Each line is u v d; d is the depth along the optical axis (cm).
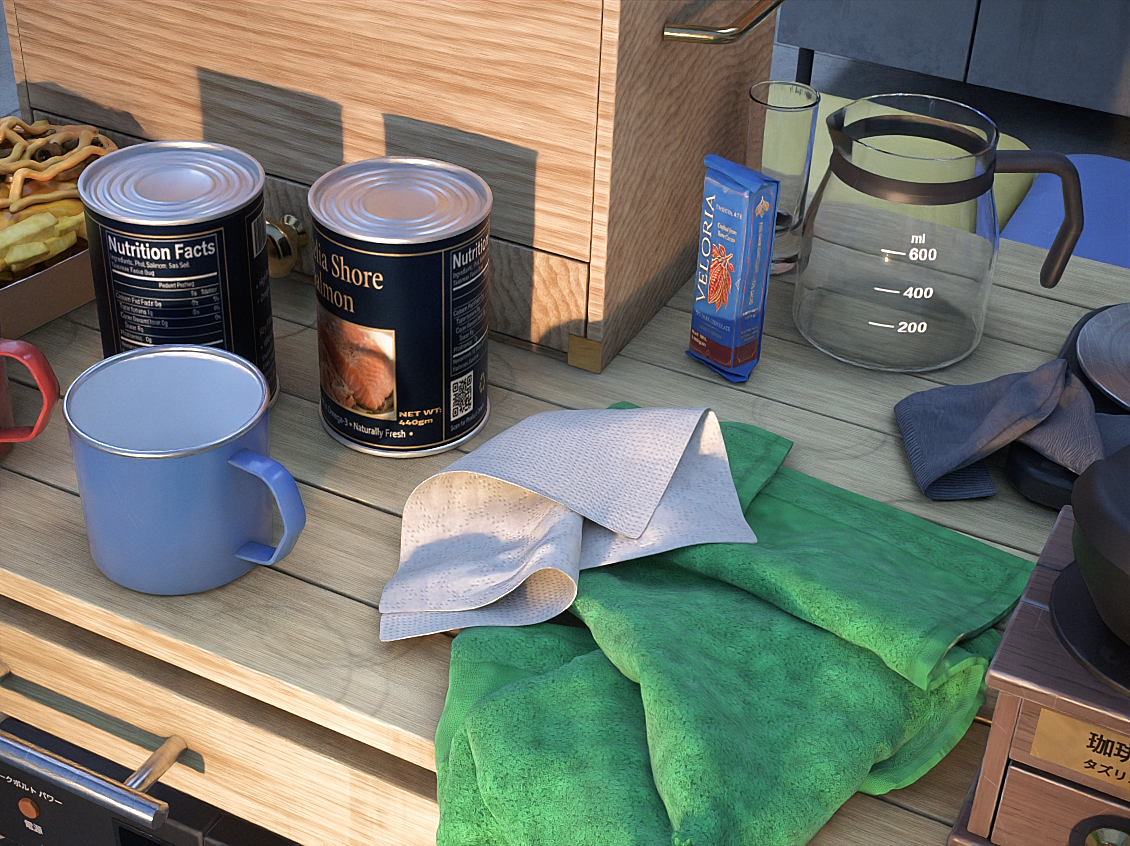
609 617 68.2
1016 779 60.7
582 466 75.9
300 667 70.5
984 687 66.5
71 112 98.4
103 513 72.0
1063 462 80.0
